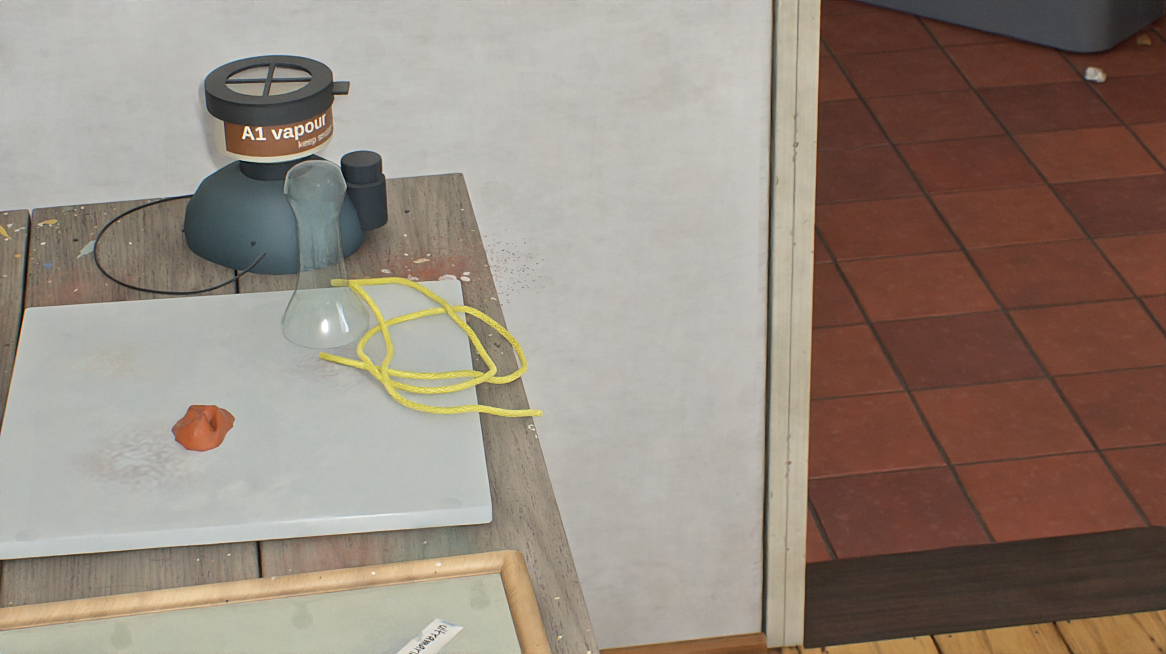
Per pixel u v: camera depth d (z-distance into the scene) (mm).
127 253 1815
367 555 1455
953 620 2902
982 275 3688
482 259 1795
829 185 3975
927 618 2907
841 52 4475
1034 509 3115
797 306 2658
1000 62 4416
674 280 2625
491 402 1611
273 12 2418
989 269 3702
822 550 3042
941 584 2968
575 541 2759
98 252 1818
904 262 3729
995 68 4392
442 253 1805
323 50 2444
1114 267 3704
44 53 2401
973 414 3327
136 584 1433
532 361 2645
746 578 2817
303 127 1755
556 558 1448
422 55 2463
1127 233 3801
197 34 2416
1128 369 3430
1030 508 3117
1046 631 2884
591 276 2608
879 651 2854
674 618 2828
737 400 2705
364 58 2455
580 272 2604
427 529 1479
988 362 3452
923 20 4604
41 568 1450
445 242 1821
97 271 1790
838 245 3784
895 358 3467
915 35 4540
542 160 2537
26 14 2380
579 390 2670
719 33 2501
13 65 2402
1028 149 4082
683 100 2530
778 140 2562
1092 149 4077
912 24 4589
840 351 3489
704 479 2747
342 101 2472
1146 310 3581
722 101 2537
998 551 3029
